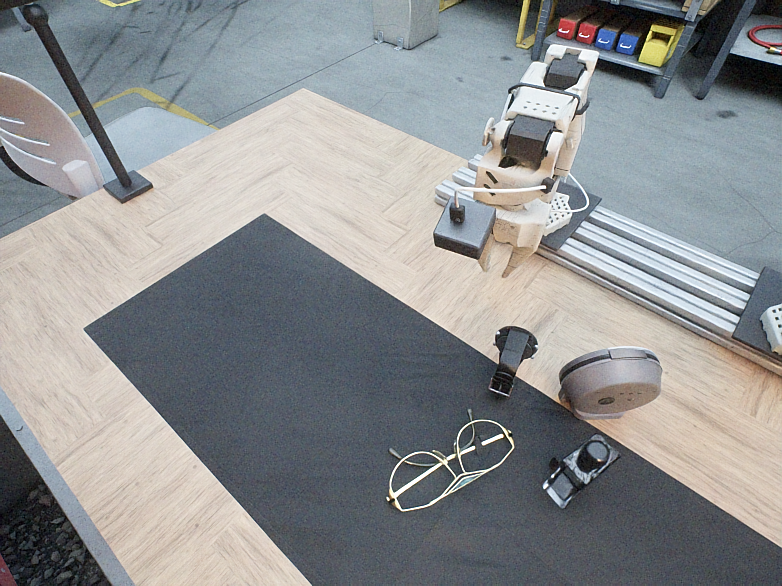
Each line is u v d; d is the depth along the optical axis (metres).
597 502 0.456
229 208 0.764
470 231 0.382
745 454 0.485
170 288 0.650
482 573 0.418
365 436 0.504
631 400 0.476
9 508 1.605
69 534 1.534
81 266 0.682
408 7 2.653
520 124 0.382
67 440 0.508
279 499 0.463
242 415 0.523
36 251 0.705
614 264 0.626
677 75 2.553
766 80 2.496
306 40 2.955
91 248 0.707
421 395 0.535
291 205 0.767
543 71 0.459
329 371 0.558
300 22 3.156
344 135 0.905
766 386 0.536
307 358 0.571
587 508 0.453
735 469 0.475
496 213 0.429
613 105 2.352
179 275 0.666
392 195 0.779
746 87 2.449
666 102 2.362
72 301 0.638
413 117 2.310
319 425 0.513
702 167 1.994
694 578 0.413
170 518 0.454
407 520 0.448
